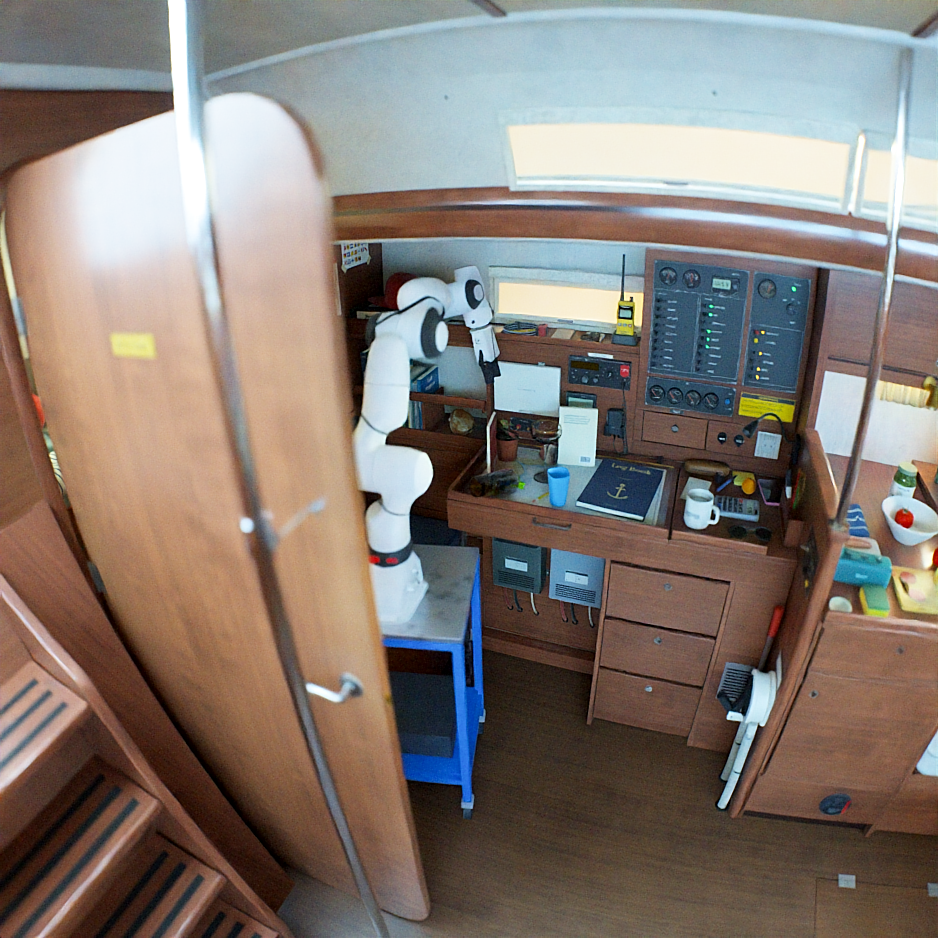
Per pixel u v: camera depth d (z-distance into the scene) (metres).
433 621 1.483
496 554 2.193
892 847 1.452
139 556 1.104
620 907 1.469
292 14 0.926
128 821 0.970
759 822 1.655
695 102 1.092
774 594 1.608
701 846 1.615
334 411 0.753
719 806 1.729
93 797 1.004
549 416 2.175
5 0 0.559
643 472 1.953
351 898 1.518
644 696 1.943
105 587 1.239
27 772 0.797
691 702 1.881
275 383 0.771
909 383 1.559
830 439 1.995
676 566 1.690
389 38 1.119
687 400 1.953
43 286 0.893
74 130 1.019
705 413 1.952
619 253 2.067
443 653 2.346
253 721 1.206
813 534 1.399
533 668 2.360
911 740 1.307
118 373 0.895
